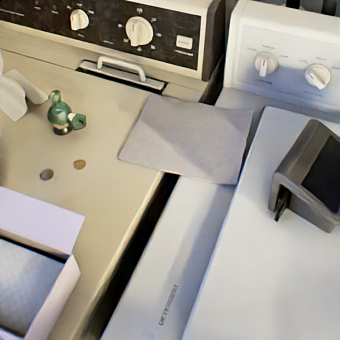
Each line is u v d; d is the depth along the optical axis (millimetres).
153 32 961
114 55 1032
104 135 840
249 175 731
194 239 668
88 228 688
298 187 602
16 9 1102
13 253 619
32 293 575
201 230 679
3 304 565
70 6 1028
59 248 601
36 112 895
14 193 653
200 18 901
